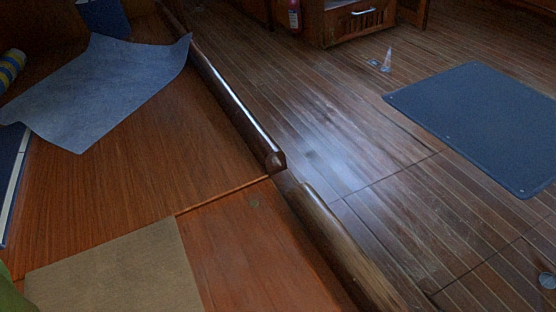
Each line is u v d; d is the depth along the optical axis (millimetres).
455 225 1107
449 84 1714
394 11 2219
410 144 1428
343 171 1363
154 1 706
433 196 1210
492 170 1253
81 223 287
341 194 1276
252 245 250
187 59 507
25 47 645
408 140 1448
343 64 2011
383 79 1832
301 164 1425
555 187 1149
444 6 2510
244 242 253
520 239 1025
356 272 199
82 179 332
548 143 1311
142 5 700
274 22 2484
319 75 1952
